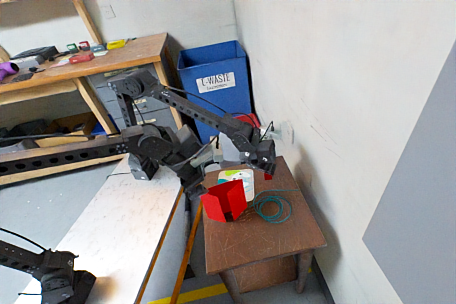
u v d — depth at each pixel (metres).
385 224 0.326
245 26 1.602
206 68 1.644
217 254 0.716
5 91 1.423
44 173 1.923
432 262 0.256
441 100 0.206
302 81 0.791
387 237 0.327
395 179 0.286
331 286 0.950
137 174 1.066
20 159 0.424
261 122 1.787
